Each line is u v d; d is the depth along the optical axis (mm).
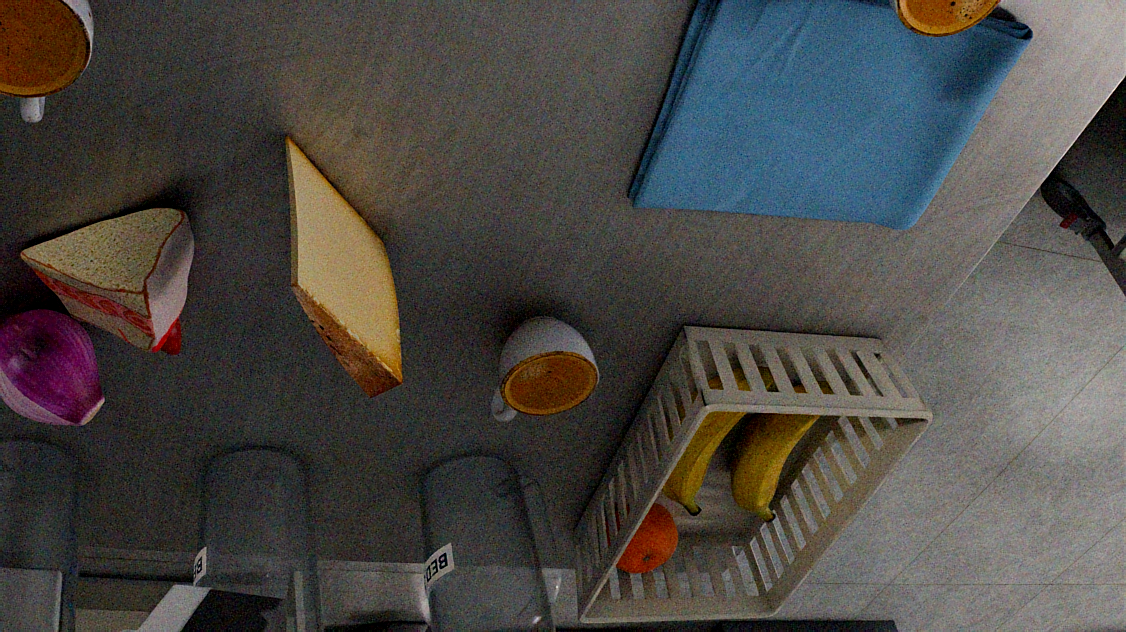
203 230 691
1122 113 1966
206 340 761
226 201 678
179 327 711
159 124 630
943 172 748
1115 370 2572
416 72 635
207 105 626
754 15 637
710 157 712
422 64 632
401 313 774
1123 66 719
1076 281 2299
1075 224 1980
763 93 681
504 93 656
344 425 851
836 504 932
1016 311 2336
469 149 682
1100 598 3544
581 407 884
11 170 633
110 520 888
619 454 924
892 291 847
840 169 738
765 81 675
